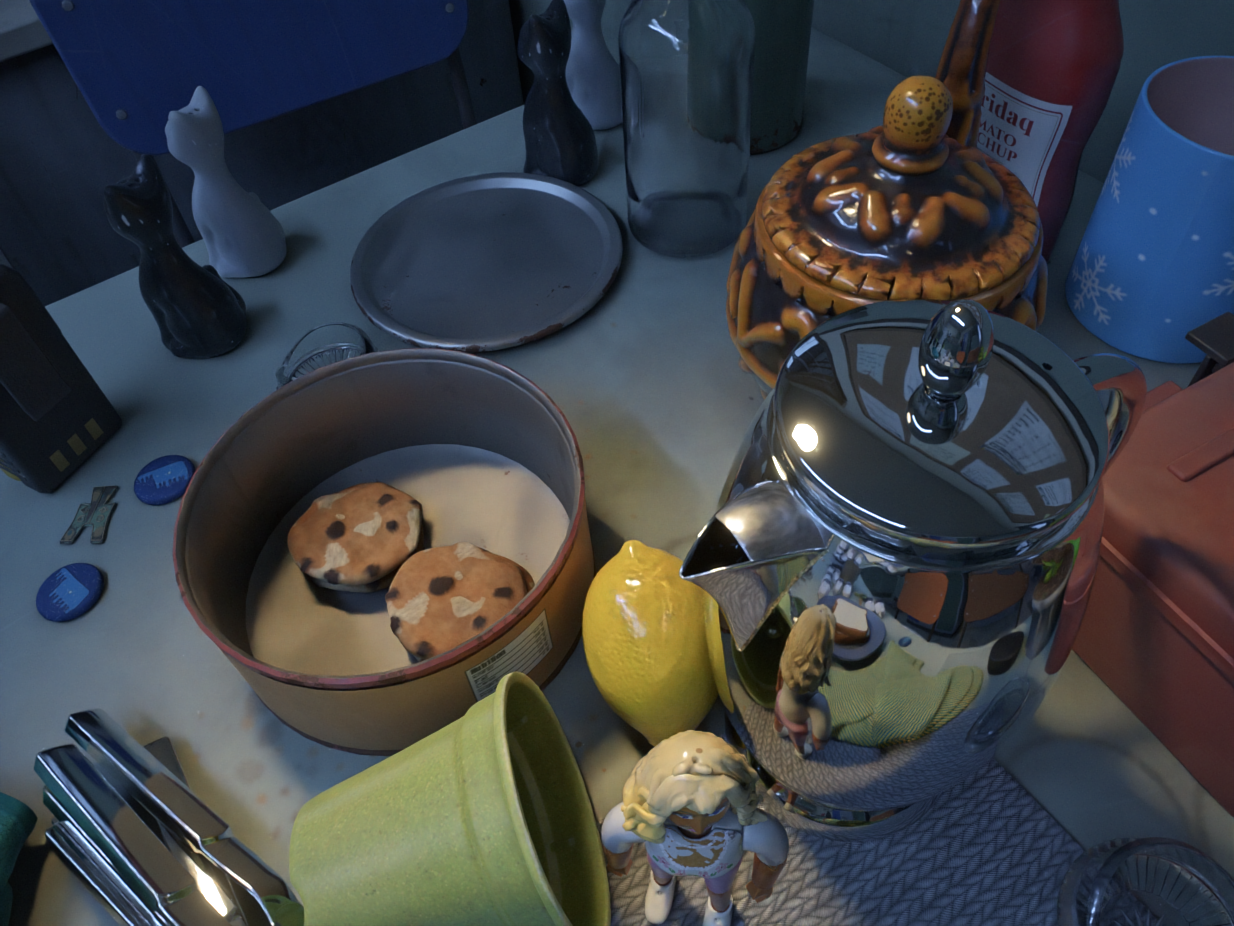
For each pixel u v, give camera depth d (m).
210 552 0.399
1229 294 0.445
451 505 0.455
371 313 0.538
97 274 1.071
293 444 0.442
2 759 0.391
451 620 0.394
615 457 0.471
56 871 0.359
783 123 0.616
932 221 0.372
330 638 0.413
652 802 0.233
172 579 0.444
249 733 0.391
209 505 0.400
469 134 0.672
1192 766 0.347
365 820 0.294
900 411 0.214
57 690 0.410
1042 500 0.201
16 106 0.915
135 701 0.404
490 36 1.164
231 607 0.407
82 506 0.475
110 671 0.414
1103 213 0.470
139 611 0.433
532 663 0.374
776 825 0.260
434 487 0.463
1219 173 0.403
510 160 0.647
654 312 0.537
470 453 0.474
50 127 0.945
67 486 0.486
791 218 0.404
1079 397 0.218
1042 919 0.322
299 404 0.431
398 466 0.473
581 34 0.617
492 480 0.463
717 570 0.213
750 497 0.222
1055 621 0.223
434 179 0.639
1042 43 0.436
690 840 0.257
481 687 0.359
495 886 0.274
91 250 1.049
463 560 0.414
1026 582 0.210
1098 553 0.229
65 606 0.432
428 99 1.171
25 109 0.921
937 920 0.324
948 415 0.212
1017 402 0.214
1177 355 0.478
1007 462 0.205
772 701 0.261
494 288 0.551
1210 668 0.319
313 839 0.299
